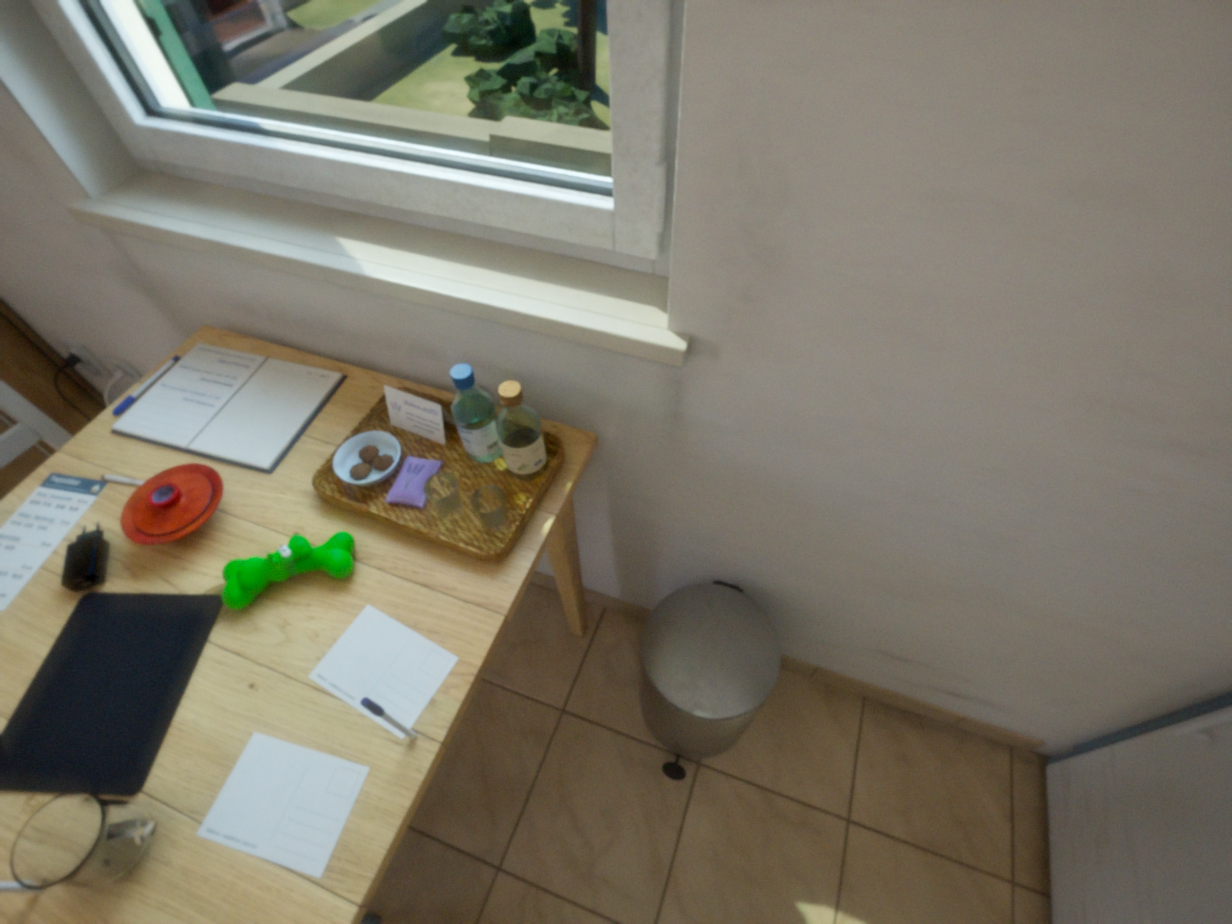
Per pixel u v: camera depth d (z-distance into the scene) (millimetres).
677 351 720
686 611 1113
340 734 664
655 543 1183
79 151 914
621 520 1158
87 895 575
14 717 673
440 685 695
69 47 817
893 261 568
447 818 1258
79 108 898
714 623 1098
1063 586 849
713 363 753
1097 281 516
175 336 1220
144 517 785
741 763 1316
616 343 746
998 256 530
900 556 931
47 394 1531
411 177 789
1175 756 934
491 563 791
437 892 1180
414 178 789
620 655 1465
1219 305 495
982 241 525
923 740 1338
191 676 704
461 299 783
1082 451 659
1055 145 451
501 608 752
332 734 664
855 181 524
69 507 851
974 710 1265
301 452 908
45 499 860
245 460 886
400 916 1157
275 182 884
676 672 1045
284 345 1092
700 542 1117
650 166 662
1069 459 674
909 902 1160
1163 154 431
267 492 864
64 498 861
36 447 1539
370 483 837
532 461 825
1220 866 804
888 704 1381
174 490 787
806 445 810
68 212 1001
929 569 930
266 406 951
